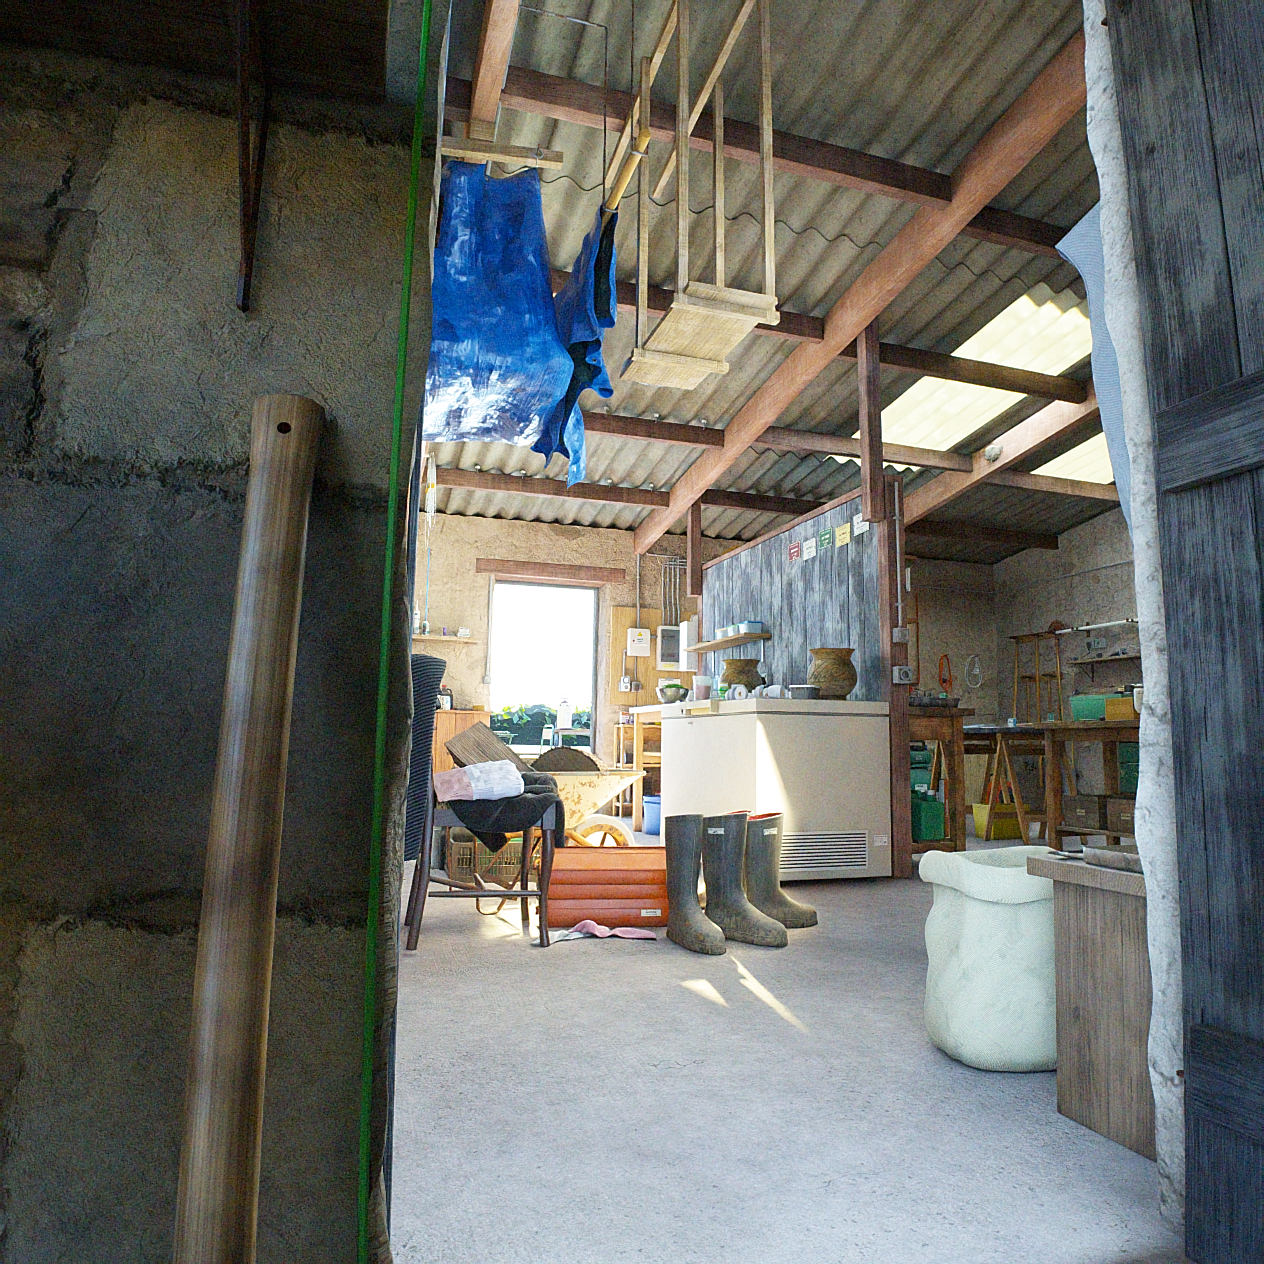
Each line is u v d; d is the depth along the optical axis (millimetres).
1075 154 3695
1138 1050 1329
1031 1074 1661
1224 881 1008
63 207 546
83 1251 473
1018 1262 1032
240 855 435
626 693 7760
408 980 2290
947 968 1746
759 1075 1666
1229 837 1006
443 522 7478
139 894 506
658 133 3337
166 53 551
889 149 3647
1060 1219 1129
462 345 2802
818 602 5064
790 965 2520
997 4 2976
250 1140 390
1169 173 1126
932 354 5127
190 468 544
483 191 3024
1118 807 4880
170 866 514
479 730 3553
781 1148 1355
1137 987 1341
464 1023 1950
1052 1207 1161
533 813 2715
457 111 3204
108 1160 483
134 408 538
